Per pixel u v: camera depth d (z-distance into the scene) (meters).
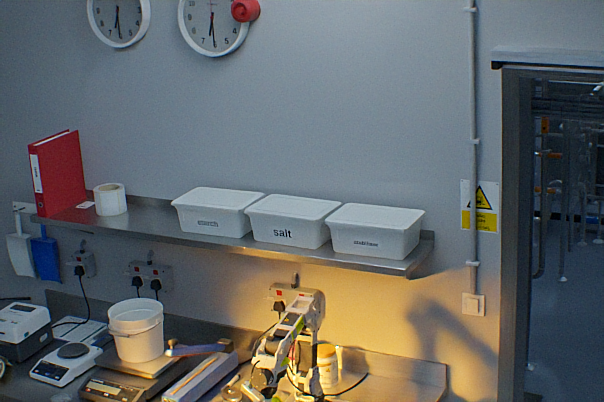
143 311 3.835
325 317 3.776
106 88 3.928
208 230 3.626
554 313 6.119
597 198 7.128
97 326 4.276
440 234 3.429
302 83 3.496
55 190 3.972
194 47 3.609
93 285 4.322
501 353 3.456
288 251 3.433
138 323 3.629
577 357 5.530
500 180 3.257
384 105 3.372
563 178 6.359
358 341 3.739
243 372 3.814
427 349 3.605
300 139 3.574
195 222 3.636
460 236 3.394
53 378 3.762
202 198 3.666
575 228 7.553
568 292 6.410
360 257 3.340
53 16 3.944
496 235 3.328
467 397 3.589
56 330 4.252
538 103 3.335
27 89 4.141
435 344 3.582
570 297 6.332
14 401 3.682
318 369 3.380
